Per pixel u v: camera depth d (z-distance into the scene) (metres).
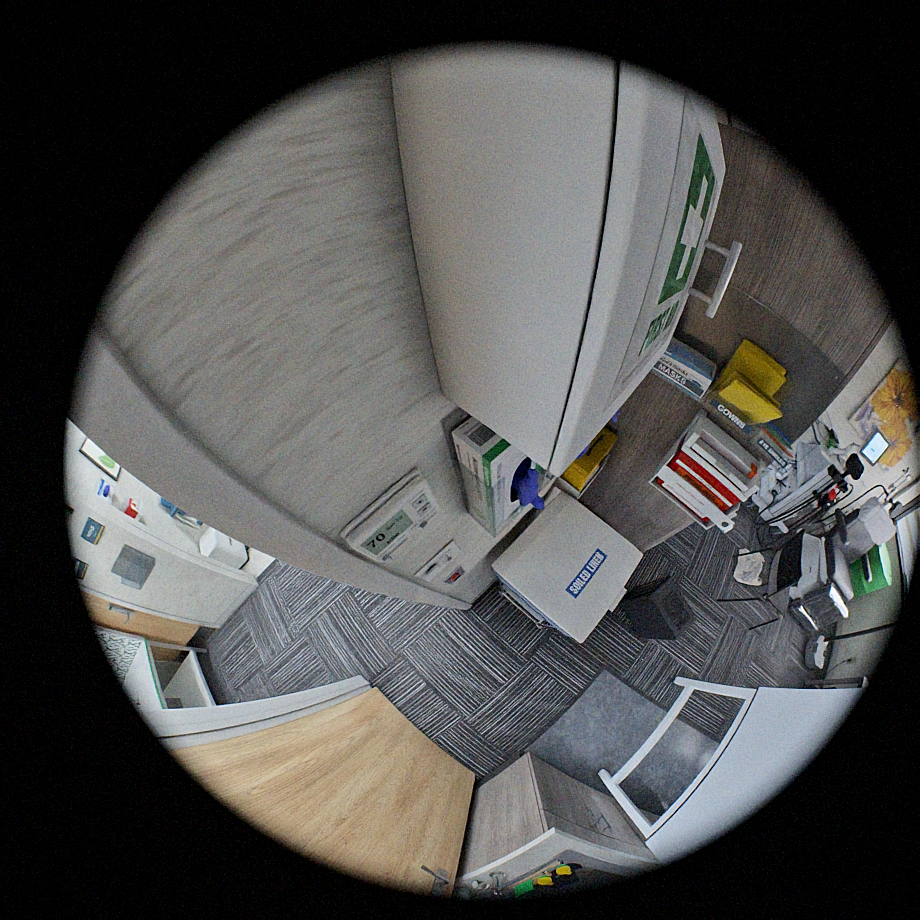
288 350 0.117
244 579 1.376
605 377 0.135
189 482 0.086
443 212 0.095
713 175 0.062
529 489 0.371
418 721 1.102
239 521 0.132
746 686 0.931
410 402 0.232
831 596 0.731
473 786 0.804
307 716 0.567
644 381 0.709
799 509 1.191
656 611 1.124
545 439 0.181
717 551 1.628
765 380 0.356
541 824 0.321
